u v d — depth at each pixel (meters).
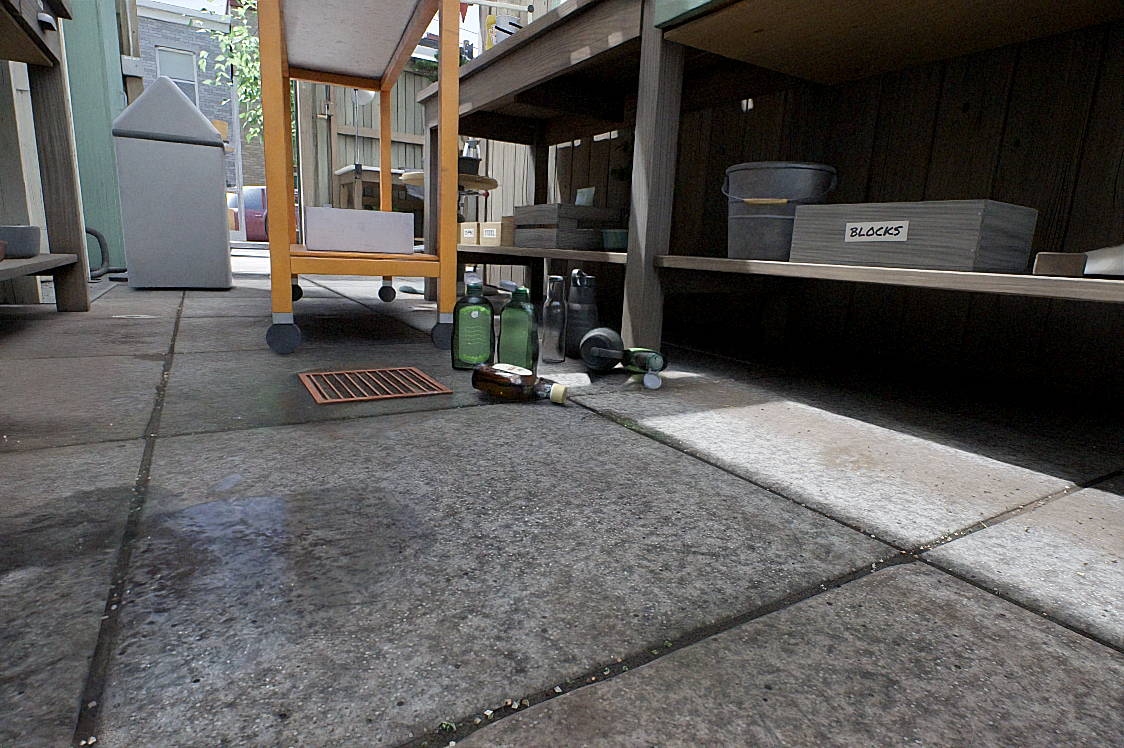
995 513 0.641
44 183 1.684
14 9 1.250
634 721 0.332
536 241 1.962
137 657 0.363
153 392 0.951
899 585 0.487
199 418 0.831
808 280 1.681
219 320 1.750
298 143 4.646
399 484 0.639
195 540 0.503
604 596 0.450
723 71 1.794
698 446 0.813
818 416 1.002
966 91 1.310
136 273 2.438
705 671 0.375
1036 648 0.414
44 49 1.529
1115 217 1.110
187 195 2.462
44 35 1.480
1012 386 1.343
